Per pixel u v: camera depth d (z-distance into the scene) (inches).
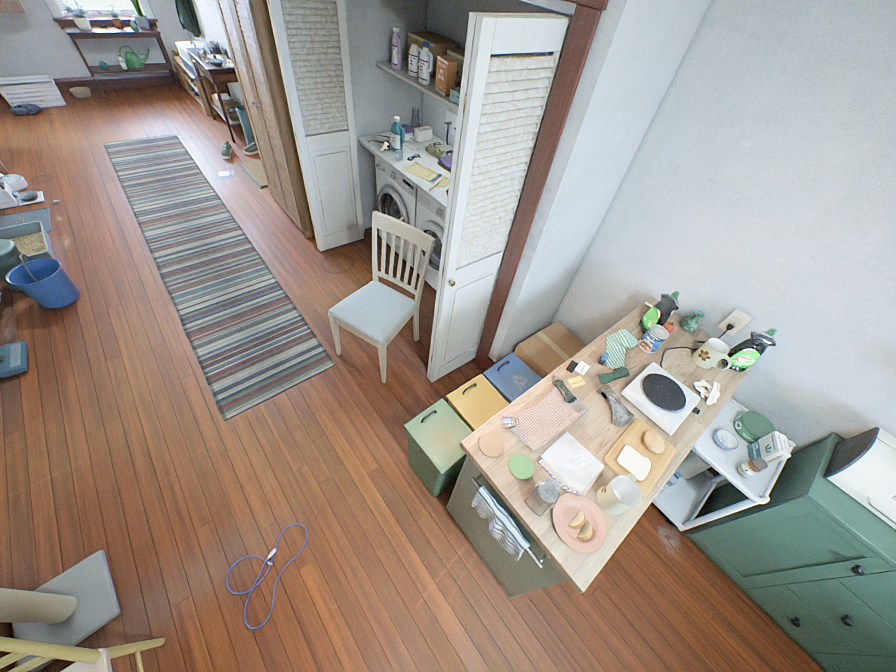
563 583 71.96
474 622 66.27
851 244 52.30
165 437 81.45
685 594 73.20
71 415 82.20
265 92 101.48
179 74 210.14
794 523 59.32
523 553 54.28
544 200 62.95
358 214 129.41
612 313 89.58
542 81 52.31
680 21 51.36
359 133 116.23
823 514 54.94
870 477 53.47
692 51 57.06
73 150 156.10
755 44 51.42
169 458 78.64
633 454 52.66
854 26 44.29
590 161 60.73
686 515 78.89
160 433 81.91
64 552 65.94
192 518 71.79
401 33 104.80
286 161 112.32
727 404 73.88
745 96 54.48
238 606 63.85
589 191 67.79
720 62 55.06
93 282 108.78
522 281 76.06
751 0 49.96
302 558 69.60
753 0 49.82
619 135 61.33
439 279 71.86
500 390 77.79
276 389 92.36
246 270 119.69
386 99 114.68
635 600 71.50
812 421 65.55
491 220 67.30
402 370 101.01
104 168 149.78
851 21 44.30
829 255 54.60
